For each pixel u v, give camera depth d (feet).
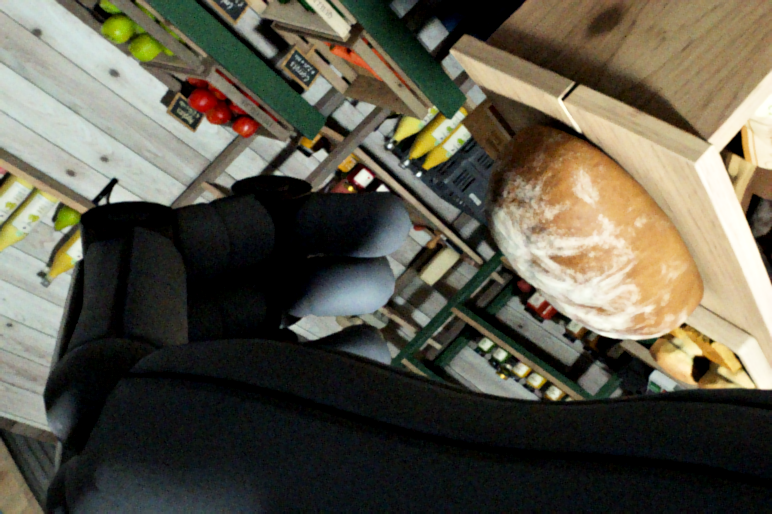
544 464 0.208
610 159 1.860
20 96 8.070
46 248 9.193
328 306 0.477
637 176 1.913
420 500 0.214
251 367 0.252
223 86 7.910
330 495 0.222
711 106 1.675
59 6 7.800
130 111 8.907
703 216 1.849
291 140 10.422
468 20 9.131
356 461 0.224
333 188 10.815
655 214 1.933
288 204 0.433
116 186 9.311
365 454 0.225
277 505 0.227
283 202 0.431
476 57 1.941
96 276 0.353
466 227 13.109
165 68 8.082
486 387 11.847
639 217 1.899
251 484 0.231
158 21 7.355
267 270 0.465
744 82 1.665
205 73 7.781
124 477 0.254
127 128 8.998
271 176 0.460
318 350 0.260
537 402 0.238
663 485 0.193
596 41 1.862
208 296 0.448
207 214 0.411
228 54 7.744
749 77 1.665
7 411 10.046
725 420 0.204
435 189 12.000
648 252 1.958
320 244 0.444
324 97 8.904
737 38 1.714
